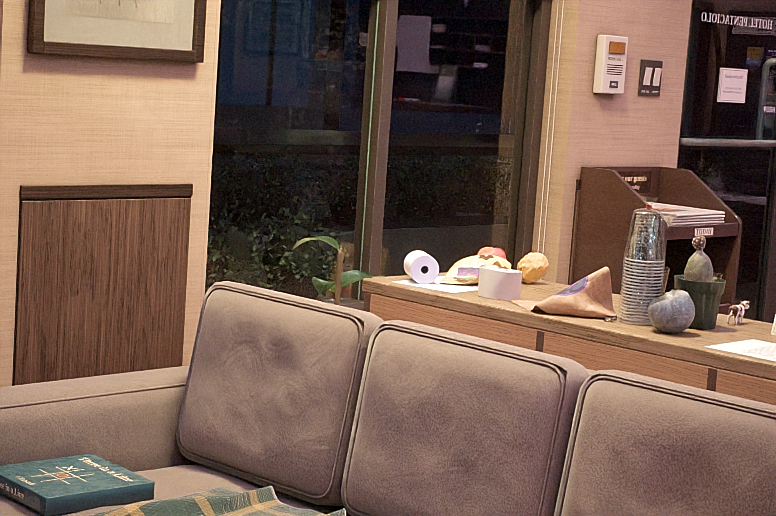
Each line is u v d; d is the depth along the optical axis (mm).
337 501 3149
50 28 3467
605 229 4852
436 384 2925
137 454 3412
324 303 3229
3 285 3485
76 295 3619
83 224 3606
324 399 3138
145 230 3734
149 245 3749
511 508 2781
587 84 4877
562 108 4855
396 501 2961
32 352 3555
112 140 3639
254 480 3278
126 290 3718
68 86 3534
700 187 5087
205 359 3389
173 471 3347
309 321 3205
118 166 3661
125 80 3642
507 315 3181
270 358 3260
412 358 2984
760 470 2460
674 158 5268
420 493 2920
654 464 2592
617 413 2656
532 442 2774
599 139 4959
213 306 3402
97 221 3633
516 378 2808
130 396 3391
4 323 3500
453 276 3576
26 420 3200
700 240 3081
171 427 3468
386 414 3001
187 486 3234
